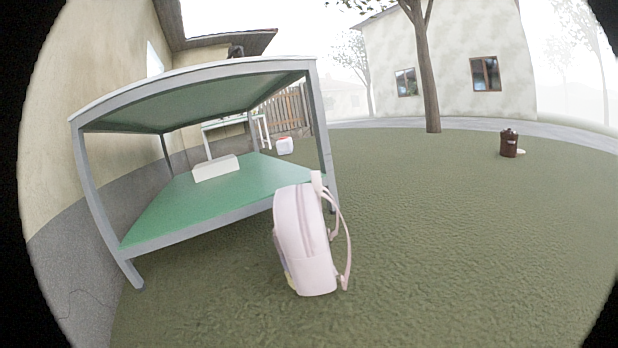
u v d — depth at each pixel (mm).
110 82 609
